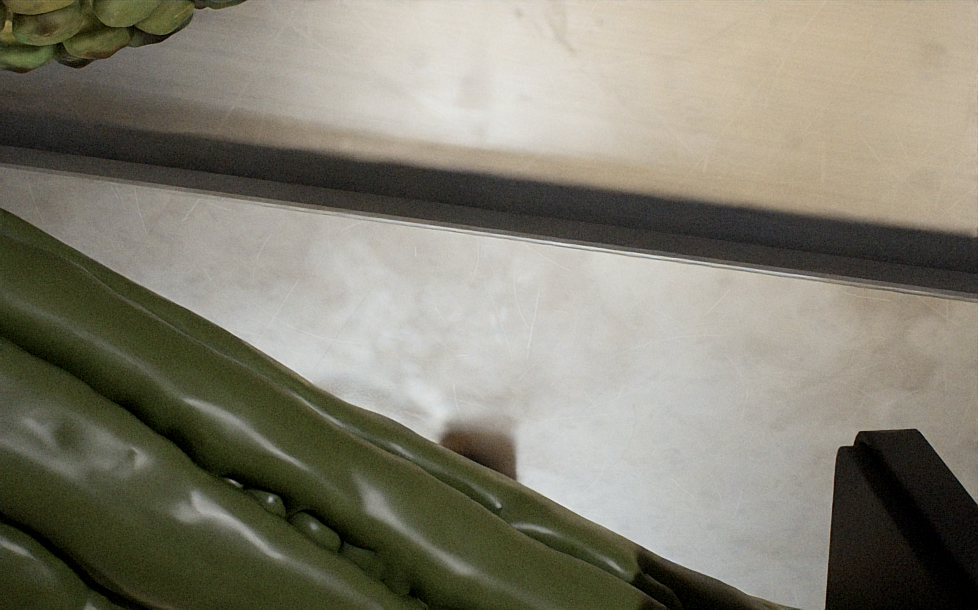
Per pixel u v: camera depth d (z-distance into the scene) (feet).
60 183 1.383
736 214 1.254
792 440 1.399
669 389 1.389
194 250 1.403
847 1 1.101
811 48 1.134
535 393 1.432
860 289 1.262
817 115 1.172
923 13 1.095
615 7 1.147
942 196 1.197
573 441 1.466
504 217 1.273
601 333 1.361
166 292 1.450
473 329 1.393
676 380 1.380
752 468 1.436
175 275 1.431
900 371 1.313
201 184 1.303
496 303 1.364
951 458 1.370
